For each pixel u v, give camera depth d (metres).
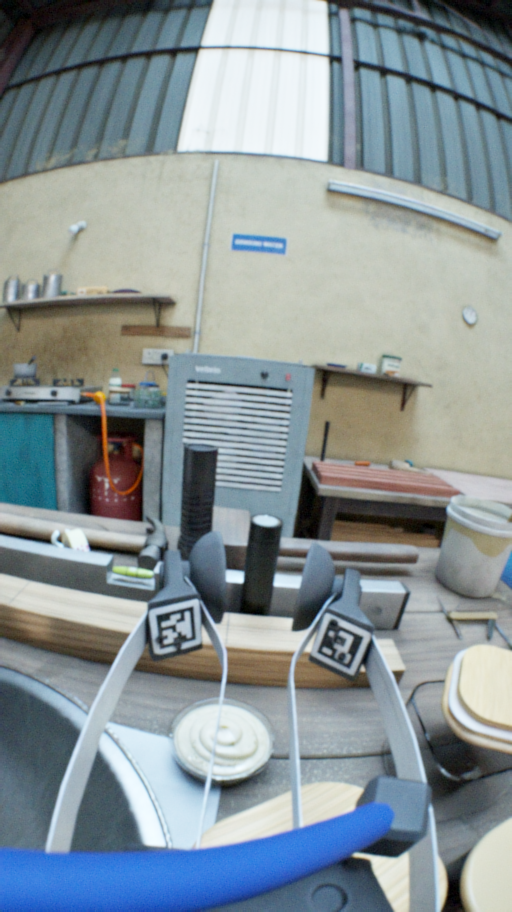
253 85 1.551
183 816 0.166
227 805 0.178
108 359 2.106
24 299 1.846
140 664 0.290
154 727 0.236
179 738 0.210
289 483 1.645
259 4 1.165
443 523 2.326
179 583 0.127
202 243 1.885
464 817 0.149
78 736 0.179
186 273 1.943
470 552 0.429
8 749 0.163
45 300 1.815
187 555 0.314
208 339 2.057
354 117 1.536
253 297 1.975
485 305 1.883
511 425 2.101
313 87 1.532
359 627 0.114
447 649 0.338
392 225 1.784
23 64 1.323
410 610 0.413
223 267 1.927
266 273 1.929
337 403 2.134
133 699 0.260
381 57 1.352
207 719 0.224
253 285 1.954
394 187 1.696
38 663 0.275
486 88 1.285
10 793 0.137
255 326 2.025
